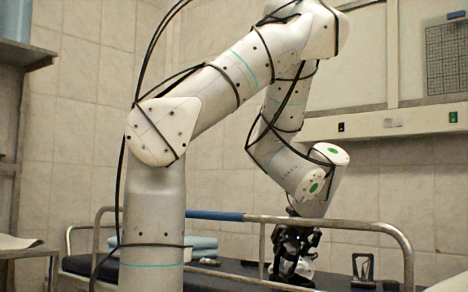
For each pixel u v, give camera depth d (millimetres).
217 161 2344
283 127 1133
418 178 1658
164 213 882
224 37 2399
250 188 2180
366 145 1806
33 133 2052
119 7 2418
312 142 1917
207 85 863
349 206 1828
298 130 1152
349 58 1811
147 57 848
